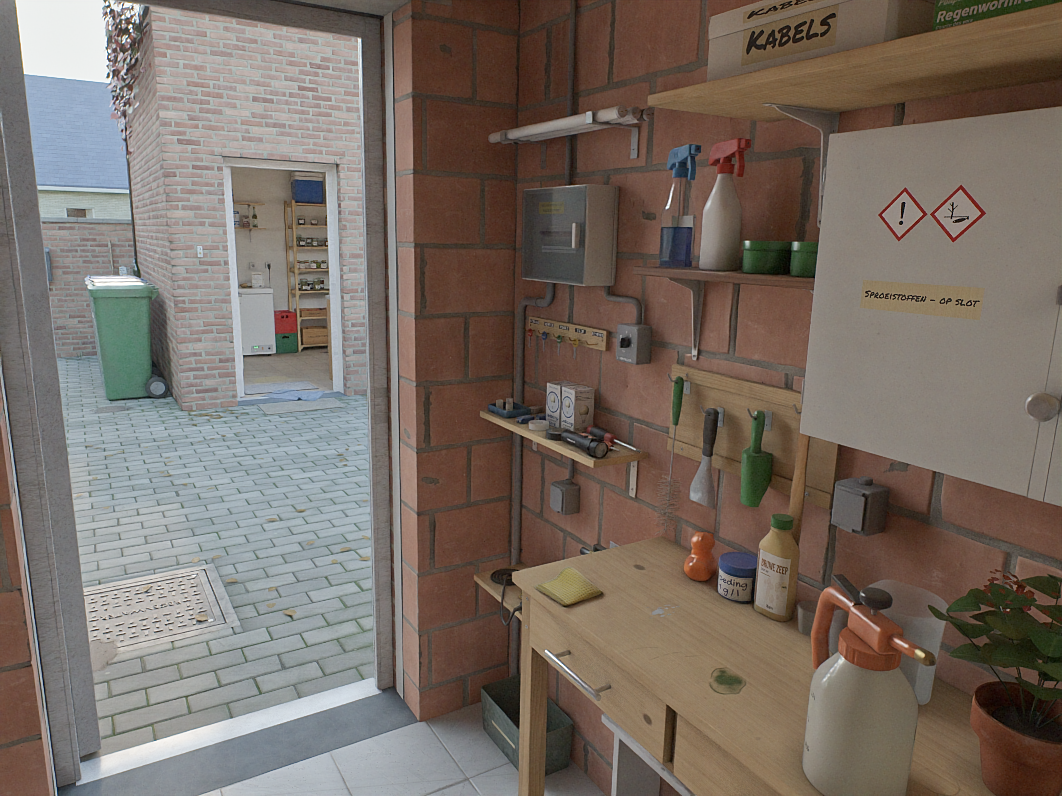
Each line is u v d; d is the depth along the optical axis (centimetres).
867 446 109.3
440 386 223.2
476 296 223.5
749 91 112.6
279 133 647.9
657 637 133.8
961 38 82.3
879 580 131.1
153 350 853.1
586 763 219.9
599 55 184.2
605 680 134.4
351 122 677.4
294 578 341.2
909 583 126.2
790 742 106.5
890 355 104.8
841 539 137.0
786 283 126.3
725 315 156.3
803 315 139.7
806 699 116.6
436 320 218.2
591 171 191.6
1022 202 88.6
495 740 231.8
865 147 105.2
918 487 123.4
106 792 209.7
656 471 180.3
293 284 1000.3
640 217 176.7
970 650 99.8
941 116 114.6
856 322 108.9
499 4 209.5
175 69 599.1
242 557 362.0
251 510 423.2
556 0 197.3
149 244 771.0
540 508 229.1
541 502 228.0
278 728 238.1
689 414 166.0
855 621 95.4
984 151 91.7
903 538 126.4
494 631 251.0
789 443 143.1
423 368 219.0
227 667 271.5
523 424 205.8
